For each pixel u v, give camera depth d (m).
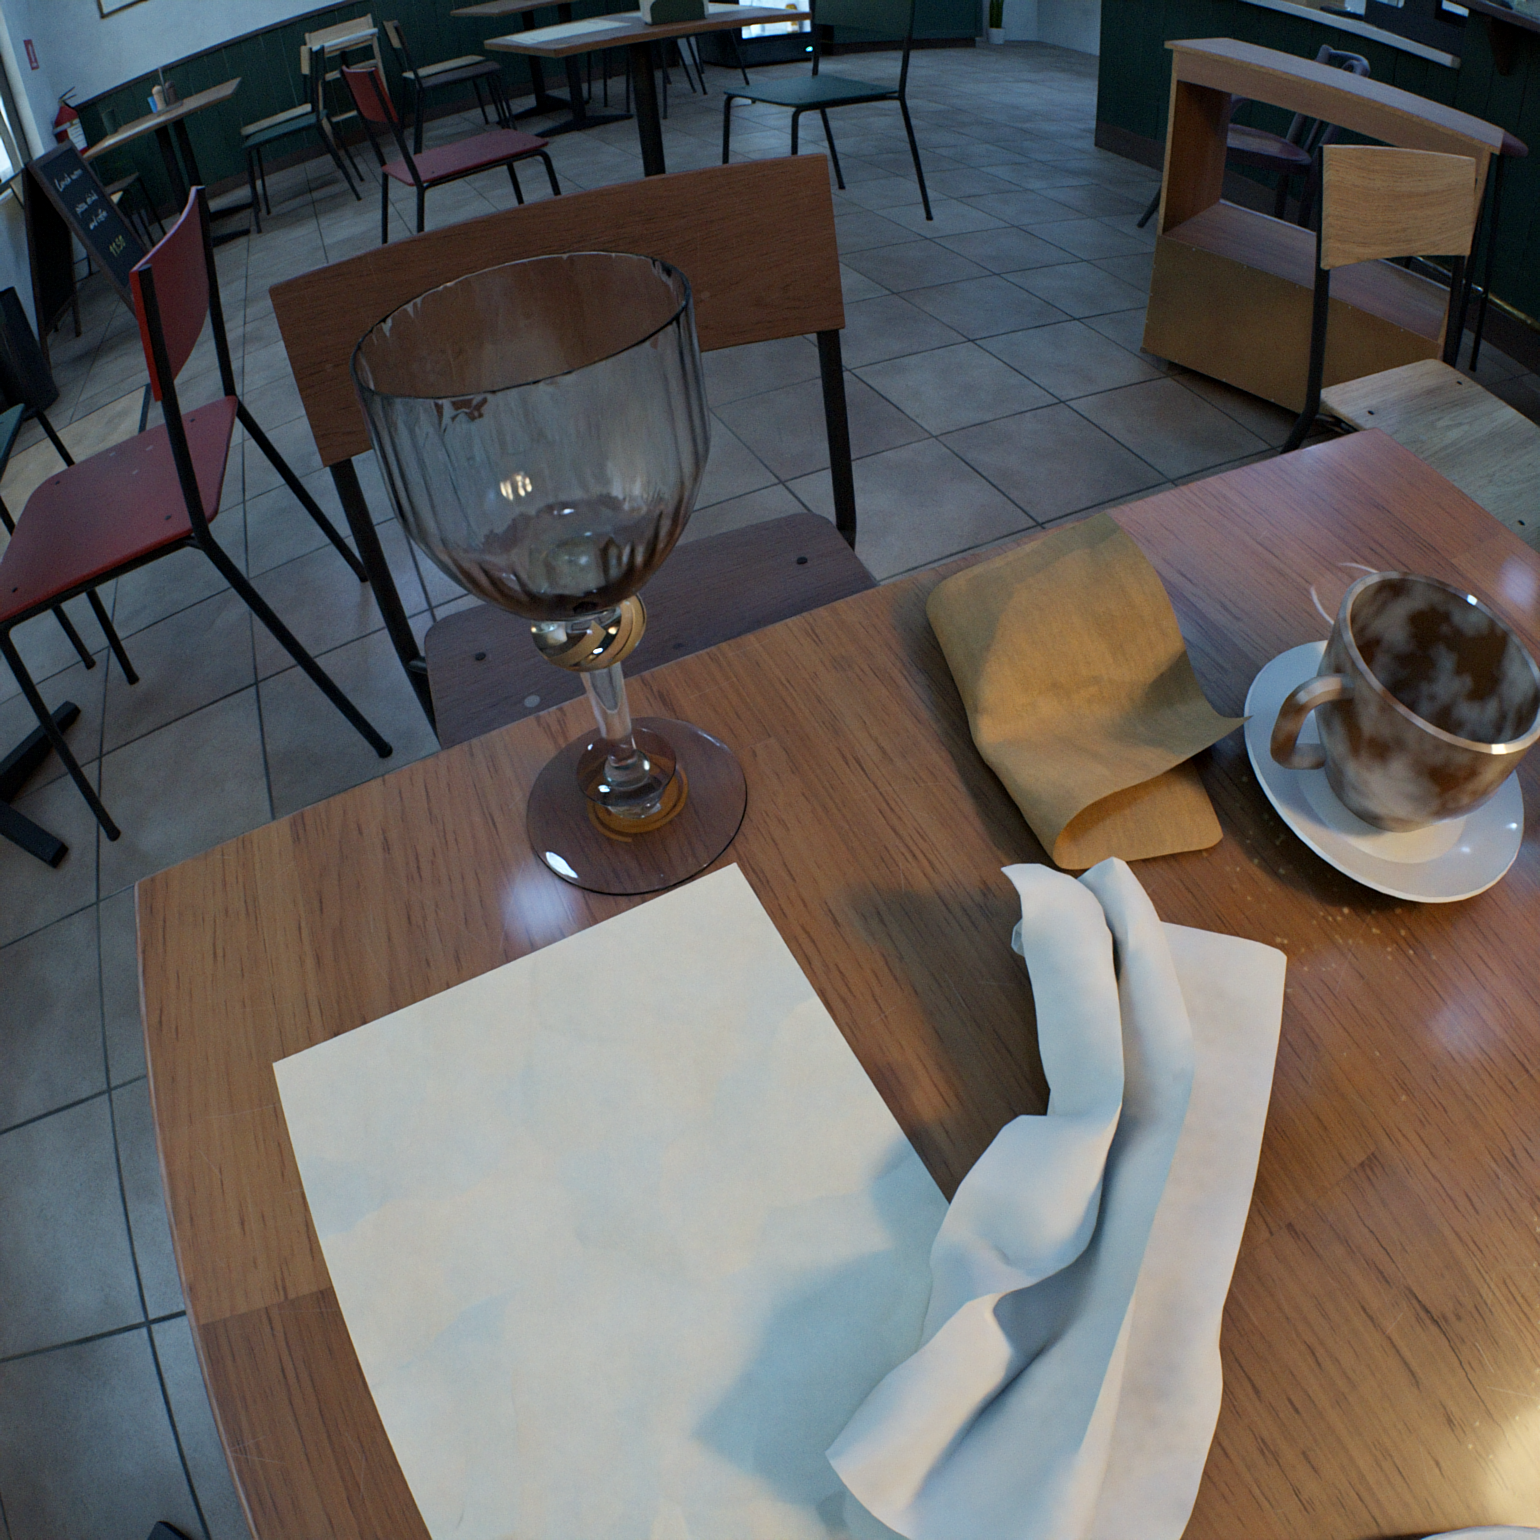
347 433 0.714
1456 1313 0.194
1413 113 1.173
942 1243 0.226
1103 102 3.263
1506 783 0.294
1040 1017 0.249
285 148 4.553
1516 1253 0.200
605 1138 0.261
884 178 3.055
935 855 0.316
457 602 1.604
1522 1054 0.241
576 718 0.366
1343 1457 0.175
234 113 4.220
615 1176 0.253
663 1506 0.192
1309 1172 0.232
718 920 0.306
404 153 1.947
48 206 2.512
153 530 1.051
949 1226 0.225
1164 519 0.425
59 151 2.416
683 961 0.297
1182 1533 0.167
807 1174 0.251
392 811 0.344
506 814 0.339
